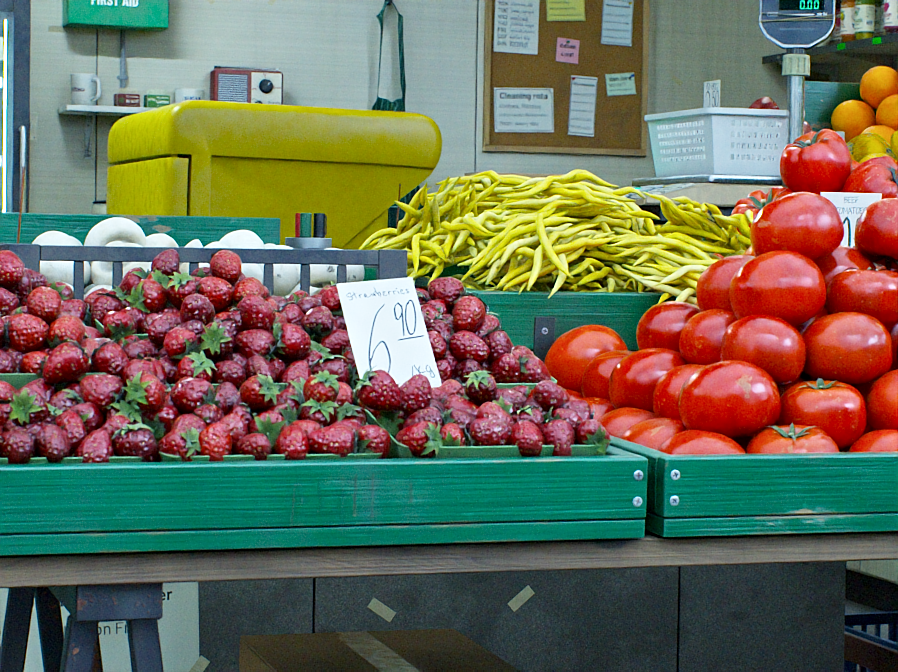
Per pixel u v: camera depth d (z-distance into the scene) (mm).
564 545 1731
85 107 6334
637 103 7042
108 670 3244
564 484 1712
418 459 1683
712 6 7120
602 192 2355
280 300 2005
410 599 3385
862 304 1960
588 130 6991
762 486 1765
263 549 1657
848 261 2038
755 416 1830
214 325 1804
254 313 1832
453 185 2492
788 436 1836
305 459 1666
